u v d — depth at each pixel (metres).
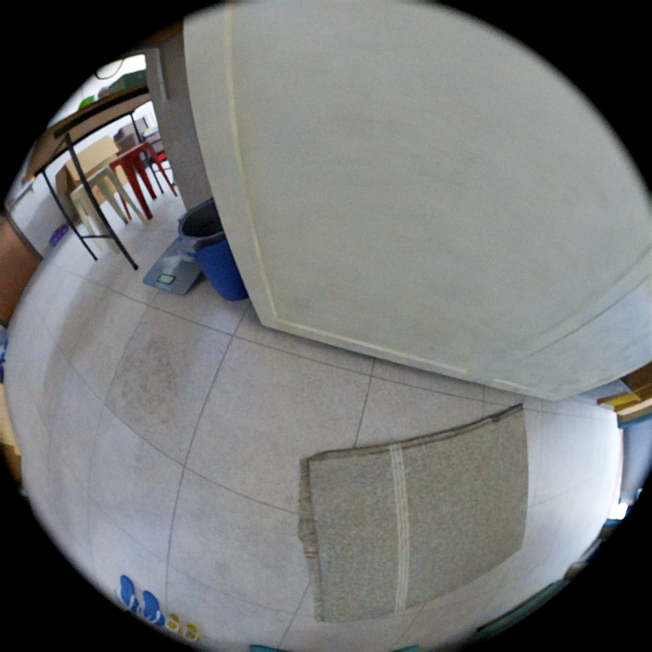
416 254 0.203
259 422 0.452
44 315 0.447
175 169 0.478
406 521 0.348
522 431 0.457
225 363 0.507
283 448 0.430
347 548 0.311
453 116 0.073
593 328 0.145
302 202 0.182
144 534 0.227
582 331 0.164
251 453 0.415
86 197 0.347
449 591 0.196
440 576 0.241
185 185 0.550
